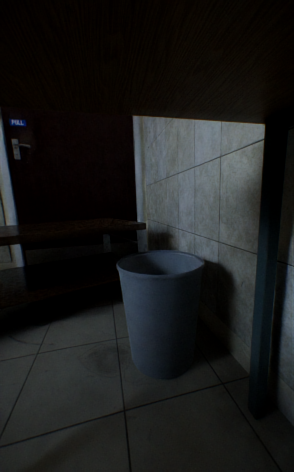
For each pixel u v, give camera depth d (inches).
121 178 69.96
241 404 21.39
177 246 45.48
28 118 60.45
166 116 14.87
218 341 30.96
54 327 36.00
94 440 18.66
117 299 45.91
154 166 58.83
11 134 60.12
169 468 16.59
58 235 34.07
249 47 8.49
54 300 46.35
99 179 68.29
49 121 61.87
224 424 19.58
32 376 25.82
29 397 23.05
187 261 29.81
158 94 11.79
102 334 33.64
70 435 19.15
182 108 13.67
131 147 68.98
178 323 22.84
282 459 16.96
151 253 31.74
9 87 10.68
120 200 71.17
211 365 26.49
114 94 11.62
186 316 23.18
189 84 10.90
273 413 20.48
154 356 23.85
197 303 24.59
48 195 65.34
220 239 28.40
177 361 24.24
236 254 25.13
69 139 64.02
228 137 24.79
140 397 22.48
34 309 42.57
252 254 22.36
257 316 18.38
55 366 27.24
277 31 7.77
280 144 15.27
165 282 21.17
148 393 22.91
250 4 6.66
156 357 23.82
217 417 20.20
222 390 22.98
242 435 18.68
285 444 17.97
